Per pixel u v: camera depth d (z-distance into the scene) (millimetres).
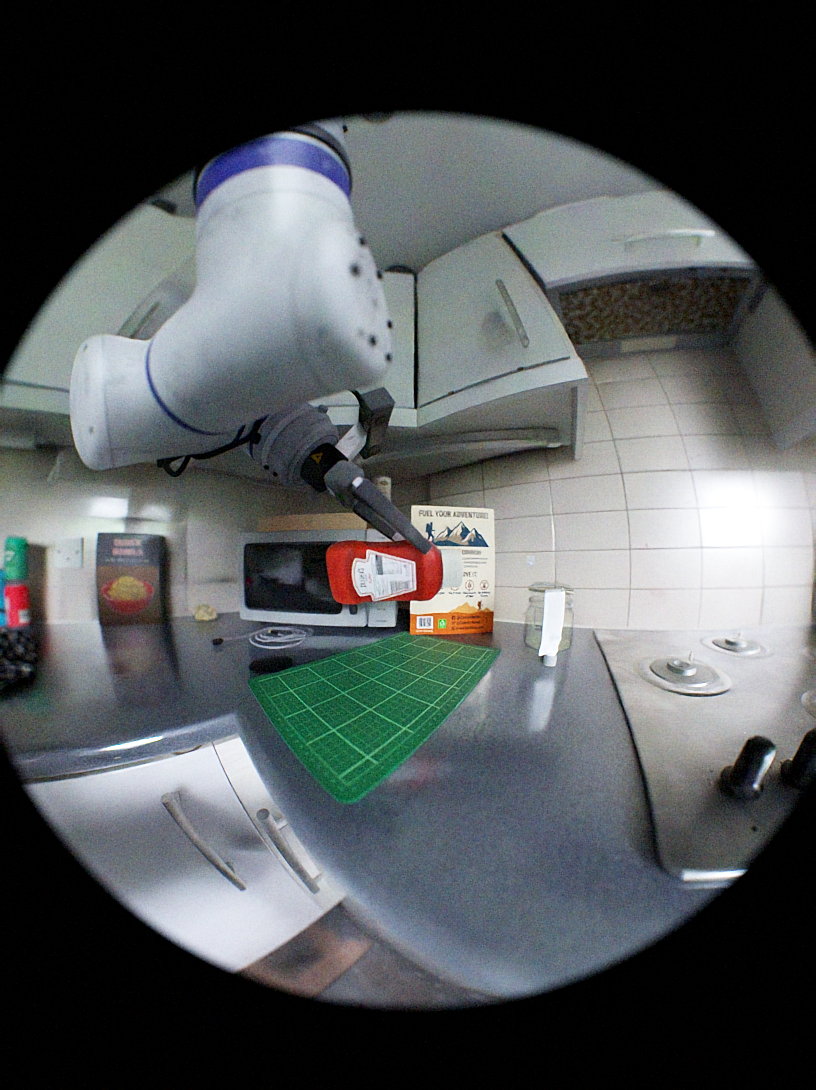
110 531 291
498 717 192
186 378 61
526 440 440
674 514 324
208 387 70
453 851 62
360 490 206
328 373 82
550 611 287
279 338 58
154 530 405
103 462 58
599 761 104
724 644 164
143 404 61
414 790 110
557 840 55
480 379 311
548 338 230
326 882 177
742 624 194
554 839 57
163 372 54
